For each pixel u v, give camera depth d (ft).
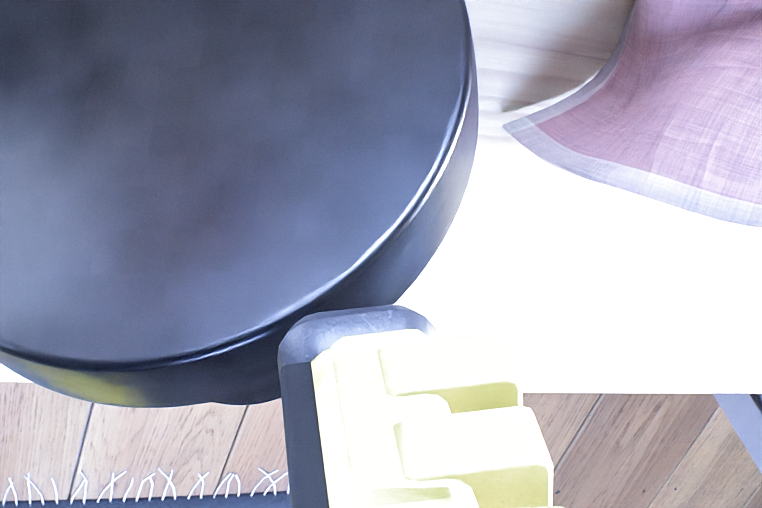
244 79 0.453
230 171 0.435
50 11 0.484
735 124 0.600
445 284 0.809
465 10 0.452
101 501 4.785
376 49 0.449
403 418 0.312
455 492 0.286
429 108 0.434
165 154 0.443
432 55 0.444
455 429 0.303
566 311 0.863
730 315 0.923
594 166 0.646
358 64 0.447
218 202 0.430
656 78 0.659
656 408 5.467
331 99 0.442
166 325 0.412
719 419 5.685
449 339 0.339
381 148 0.429
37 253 0.433
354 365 0.334
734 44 0.614
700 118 0.608
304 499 0.294
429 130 0.429
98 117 0.456
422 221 0.425
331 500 0.292
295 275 0.412
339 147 0.432
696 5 0.623
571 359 0.901
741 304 0.918
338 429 0.312
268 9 0.466
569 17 0.692
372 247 0.412
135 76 0.462
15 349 0.418
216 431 4.714
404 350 0.335
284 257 0.416
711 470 5.975
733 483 6.129
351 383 0.327
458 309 0.829
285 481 5.044
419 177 0.422
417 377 0.324
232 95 0.450
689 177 0.611
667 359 0.936
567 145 0.682
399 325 0.349
